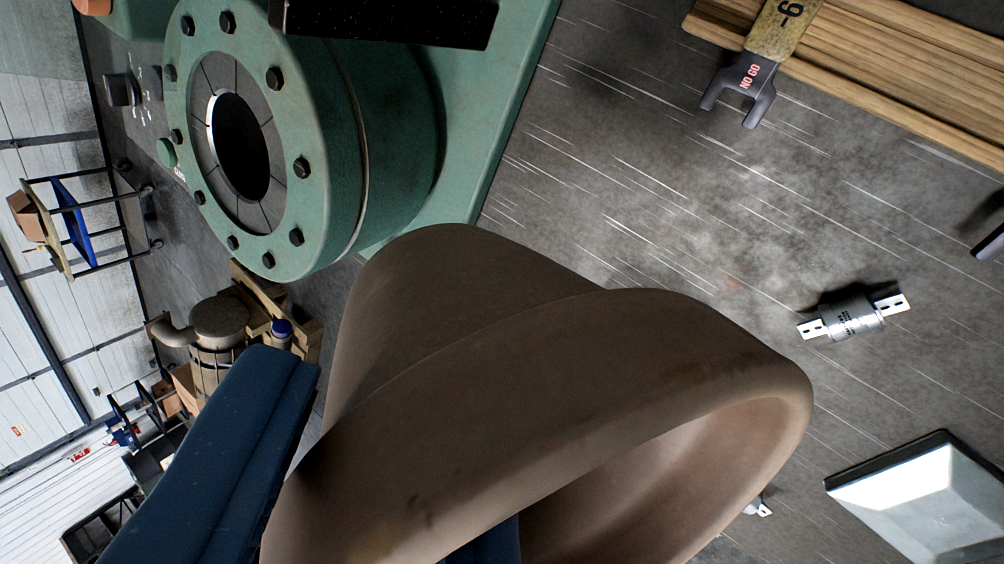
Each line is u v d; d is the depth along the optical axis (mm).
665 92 292
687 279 333
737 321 322
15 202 2560
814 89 244
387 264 109
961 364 249
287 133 274
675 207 318
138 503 6469
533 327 54
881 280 259
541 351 50
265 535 57
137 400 5419
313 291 2304
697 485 103
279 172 303
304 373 54
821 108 245
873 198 247
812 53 233
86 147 3317
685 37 272
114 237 3938
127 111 508
